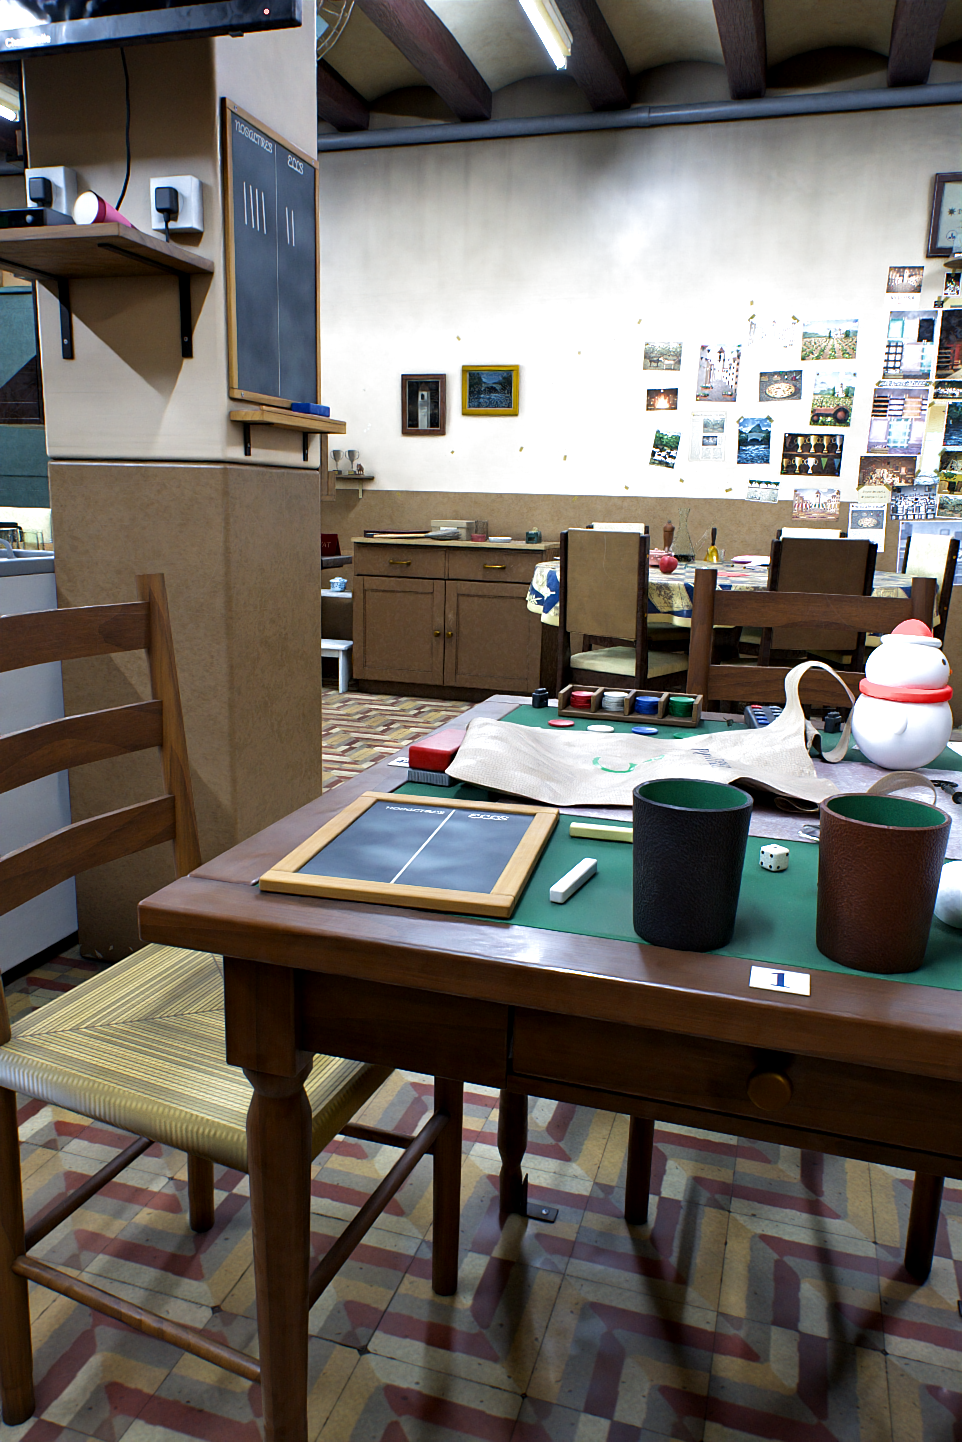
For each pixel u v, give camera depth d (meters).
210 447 1.899
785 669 1.651
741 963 0.595
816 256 4.662
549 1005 0.588
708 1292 1.338
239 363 1.900
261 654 2.089
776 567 3.247
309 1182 0.750
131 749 1.232
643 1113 0.639
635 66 4.644
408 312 5.264
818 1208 1.504
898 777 0.875
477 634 5.069
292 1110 0.724
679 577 3.615
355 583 5.200
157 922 0.658
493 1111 1.721
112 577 2.018
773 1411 1.164
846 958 0.595
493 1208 1.485
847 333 4.687
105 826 1.196
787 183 4.638
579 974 0.579
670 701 1.256
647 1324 1.283
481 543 4.947
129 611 1.219
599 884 0.715
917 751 1.011
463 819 0.828
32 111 1.869
